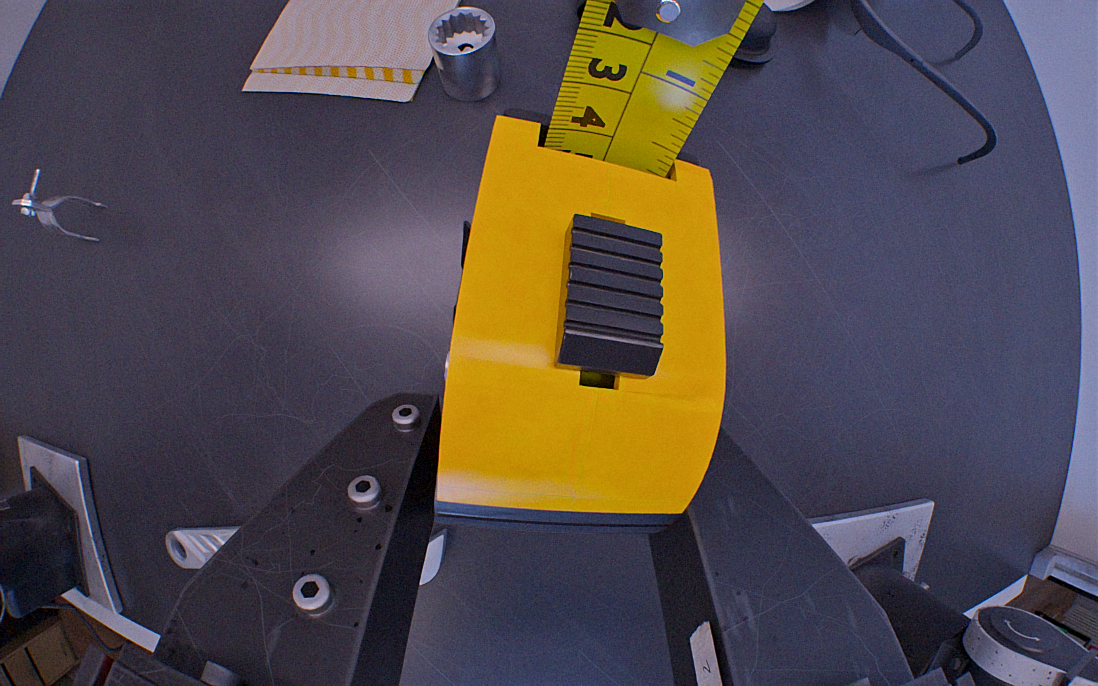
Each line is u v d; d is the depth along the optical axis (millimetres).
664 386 64
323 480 68
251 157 182
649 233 63
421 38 183
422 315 196
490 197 64
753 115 205
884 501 224
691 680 57
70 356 172
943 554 235
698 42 52
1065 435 254
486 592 204
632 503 70
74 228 167
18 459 164
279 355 190
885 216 215
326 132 186
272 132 183
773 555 63
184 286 182
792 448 215
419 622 202
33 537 121
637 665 214
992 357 231
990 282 228
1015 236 231
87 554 166
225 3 170
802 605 55
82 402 175
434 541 188
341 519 62
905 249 217
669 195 73
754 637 50
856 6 169
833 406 216
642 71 59
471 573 203
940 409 226
